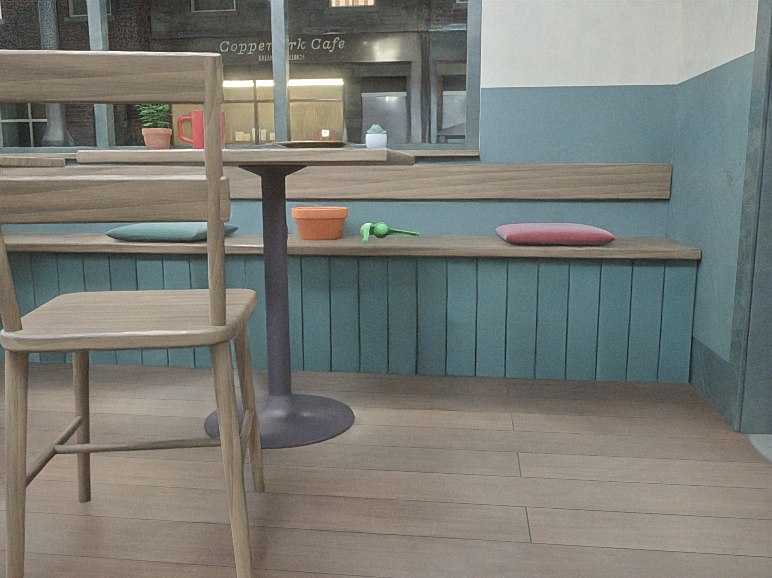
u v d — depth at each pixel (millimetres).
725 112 2000
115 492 1515
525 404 2083
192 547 1291
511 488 1528
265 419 1887
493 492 1509
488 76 2564
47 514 1417
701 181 2201
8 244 2461
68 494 1506
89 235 2729
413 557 1255
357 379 2343
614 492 1507
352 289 2371
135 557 1257
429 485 1545
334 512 1423
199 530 1352
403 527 1361
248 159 1490
